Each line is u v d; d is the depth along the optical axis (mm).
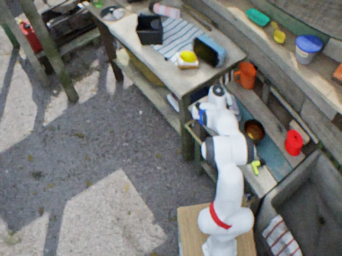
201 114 1447
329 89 1100
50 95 3289
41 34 2493
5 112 3399
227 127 1240
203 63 1890
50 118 3188
